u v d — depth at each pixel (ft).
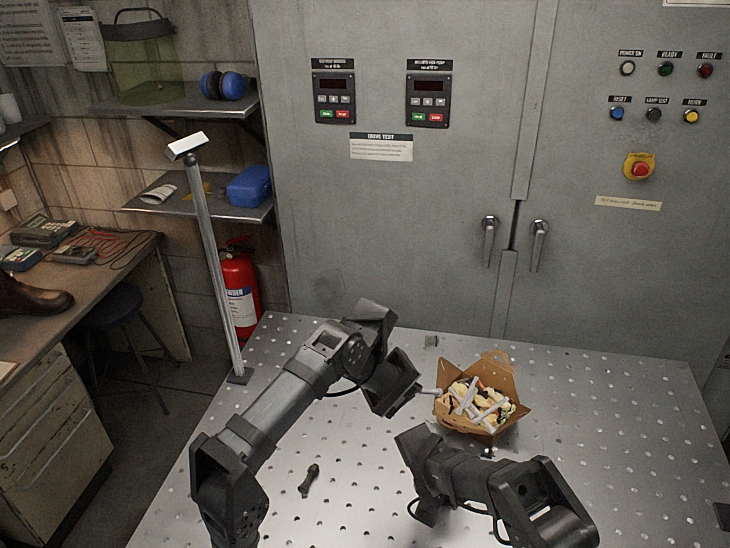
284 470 3.767
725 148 3.731
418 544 3.268
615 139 3.884
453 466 2.502
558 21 3.526
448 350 4.772
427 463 2.776
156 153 6.301
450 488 2.501
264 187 5.419
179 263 7.271
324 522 3.418
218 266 3.903
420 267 4.970
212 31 5.281
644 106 3.704
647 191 4.050
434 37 3.774
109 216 7.071
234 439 2.029
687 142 3.772
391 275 5.104
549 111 3.883
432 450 2.897
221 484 2.089
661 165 3.911
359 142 4.382
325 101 4.208
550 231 4.443
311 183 4.719
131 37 4.525
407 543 3.276
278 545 3.296
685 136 3.752
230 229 6.711
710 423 3.944
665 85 3.593
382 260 5.026
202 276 7.311
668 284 4.465
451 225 4.634
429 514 3.123
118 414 7.367
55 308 5.381
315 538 3.327
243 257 6.633
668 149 3.833
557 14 3.504
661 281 4.465
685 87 3.569
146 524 3.441
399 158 4.382
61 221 6.994
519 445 3.867
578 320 4.898
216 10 5.148
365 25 3.836
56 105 6.233
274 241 6.657
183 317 7.903
